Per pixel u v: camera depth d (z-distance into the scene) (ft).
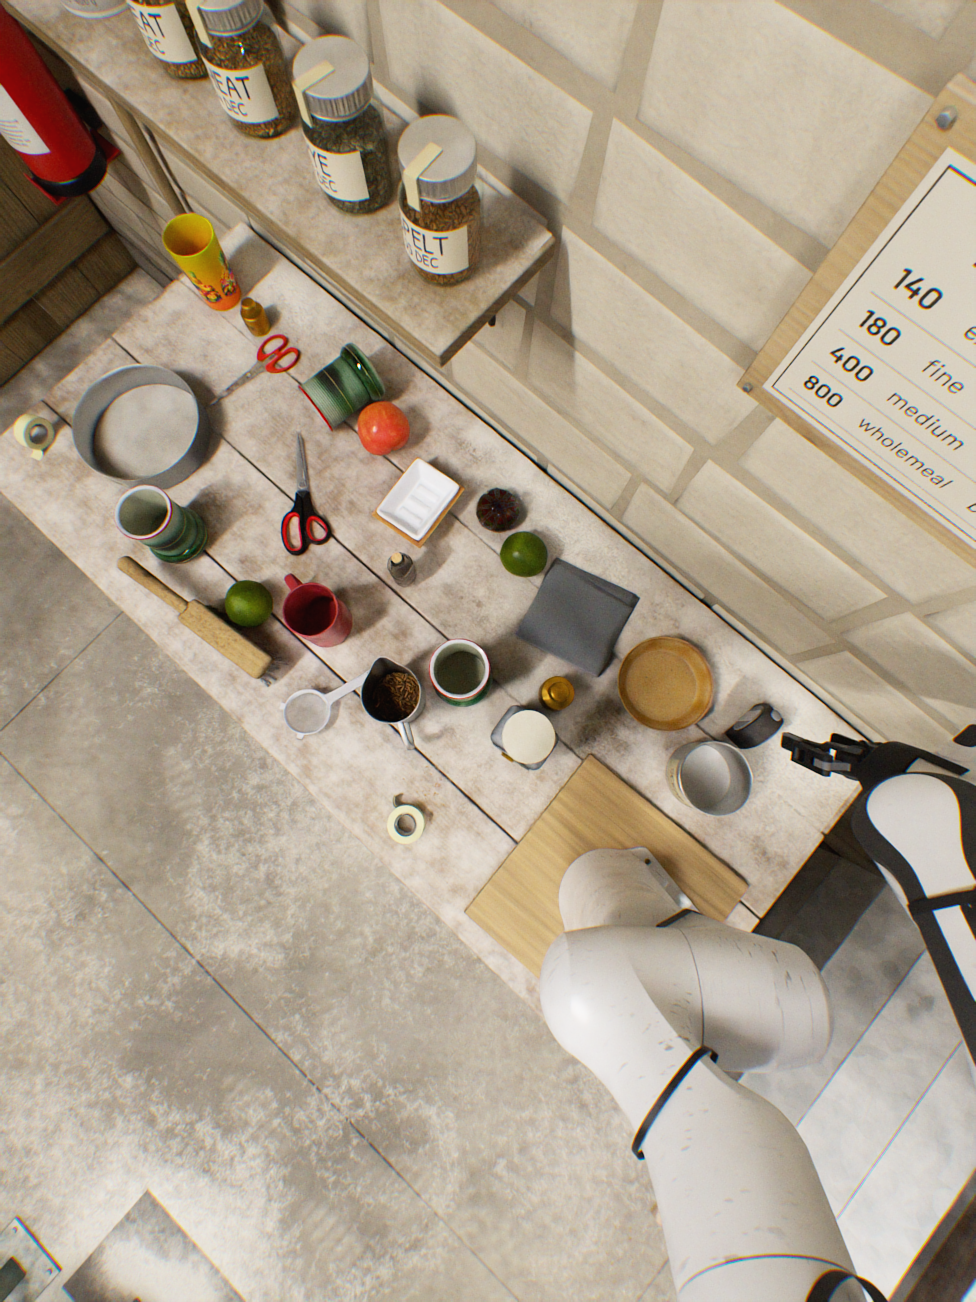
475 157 1.497
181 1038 5.358
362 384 3.094
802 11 1.069
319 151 1.657
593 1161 5.170
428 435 3.297
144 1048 5.346
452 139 1.495
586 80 1.447
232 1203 5.127
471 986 5.416
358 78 1.529
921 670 2.298
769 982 1.633
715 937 1.759
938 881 1.438
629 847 2.885
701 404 2.027
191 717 5.850
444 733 3.017
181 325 3.424
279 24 2.048
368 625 3.116
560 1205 5.115
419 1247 5.068
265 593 2.968
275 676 3.020
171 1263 5.046
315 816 5.681
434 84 1.776
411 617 3.121
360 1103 5.259
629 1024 1.540
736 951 1.704
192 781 5.744
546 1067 5.298
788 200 1.323
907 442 1.497
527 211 1.908
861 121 1.124
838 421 1.594
